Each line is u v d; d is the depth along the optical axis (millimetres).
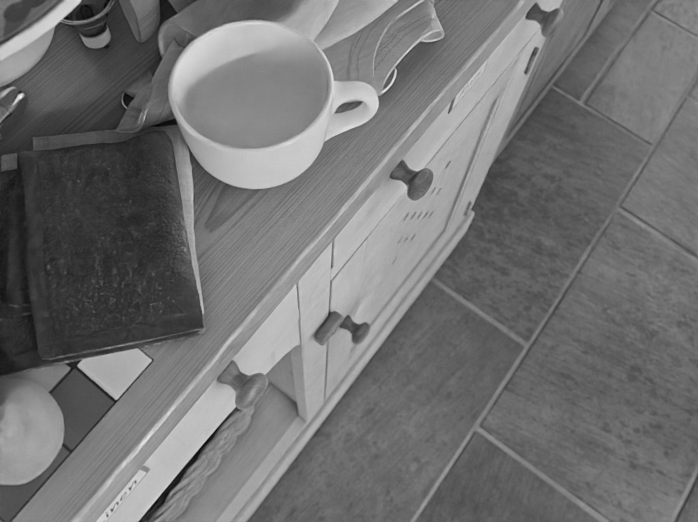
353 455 1271
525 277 1442
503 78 822
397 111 502
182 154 470
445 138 743
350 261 696
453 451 1284
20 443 348
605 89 1666
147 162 442
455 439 1294
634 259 1475
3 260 426
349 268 712
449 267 1442
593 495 1262
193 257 442
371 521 1224
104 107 490
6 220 437
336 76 500
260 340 577
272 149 399
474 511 1240
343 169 479
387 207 700
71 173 444
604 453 1296
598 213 1517
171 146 456
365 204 607
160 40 489
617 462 1290
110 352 412
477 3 552
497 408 1322
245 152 397
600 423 1320
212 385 533
